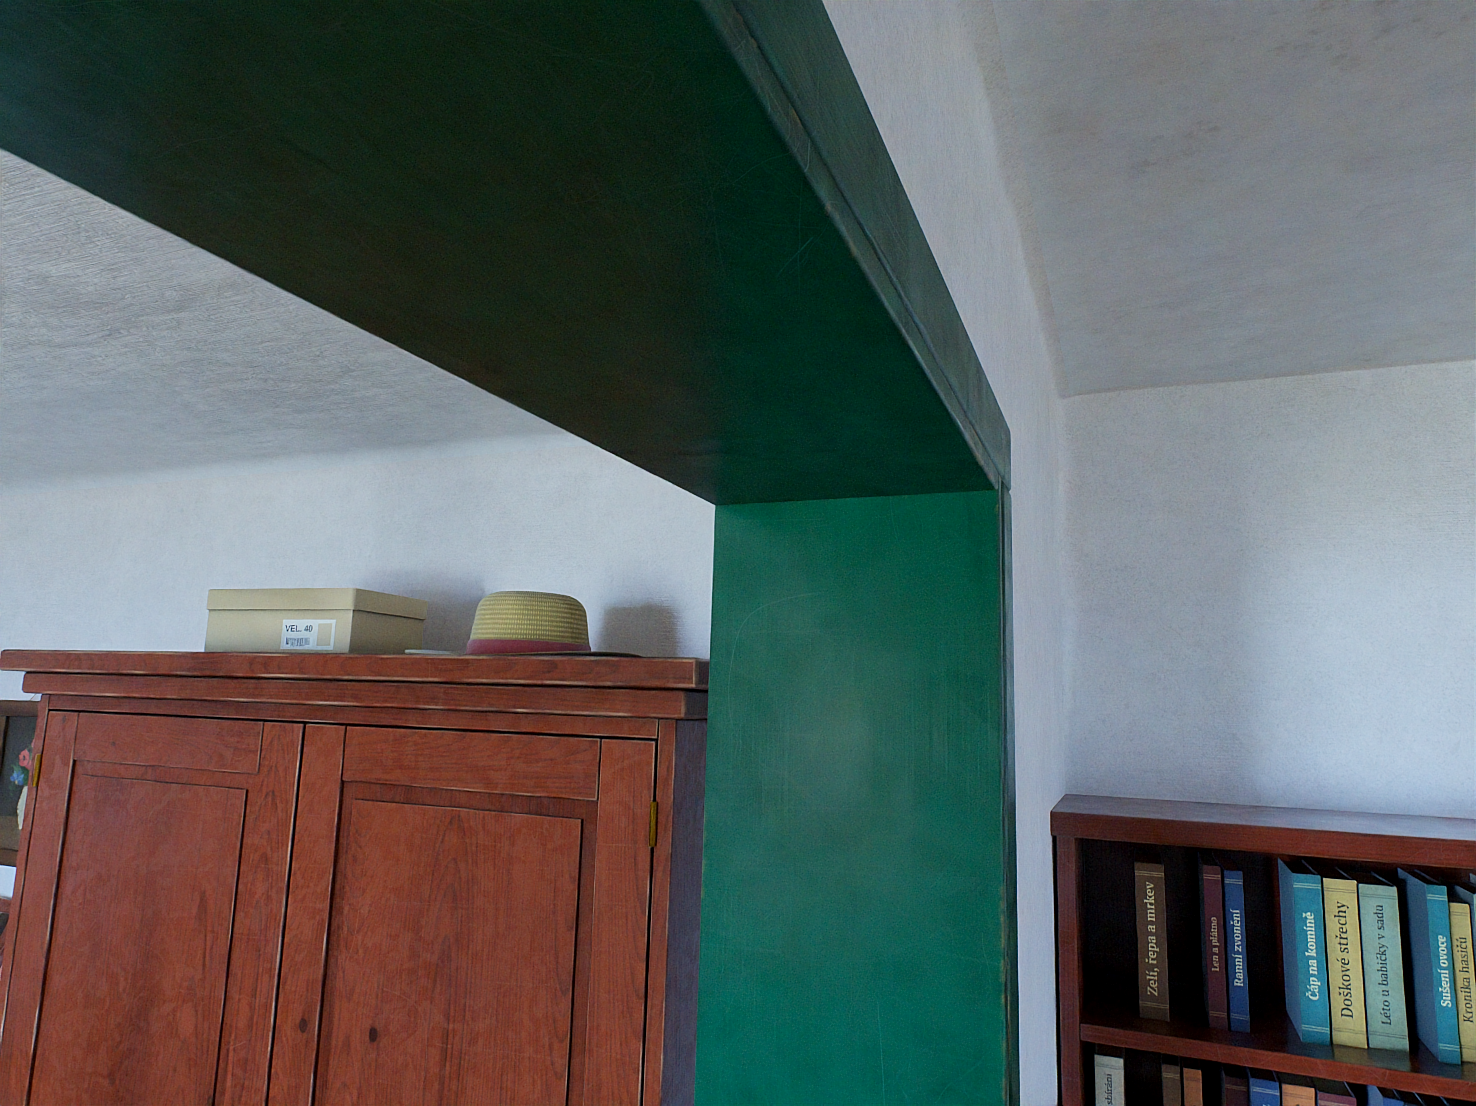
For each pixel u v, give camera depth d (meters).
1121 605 1.459
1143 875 1.203
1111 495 1.489
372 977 1.221
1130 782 1.416
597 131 0.269
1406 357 1.335
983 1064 0.638
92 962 1.417
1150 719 1.419
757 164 0.283
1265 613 1.383
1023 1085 0.835
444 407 1.711
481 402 1.675
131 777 1.453
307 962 1.262
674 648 1.739
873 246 0.359
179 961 1.351
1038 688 1.085
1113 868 1.393
